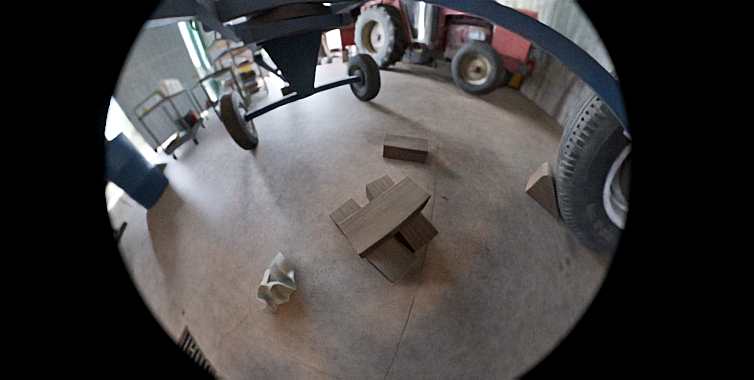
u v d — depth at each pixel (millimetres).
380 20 1985
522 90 2344
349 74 1426
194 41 1507
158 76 1046
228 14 322
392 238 459
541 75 1608
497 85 1329
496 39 1224
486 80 1406
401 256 413
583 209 264
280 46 750
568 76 947
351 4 673
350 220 415
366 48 2767
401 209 432
